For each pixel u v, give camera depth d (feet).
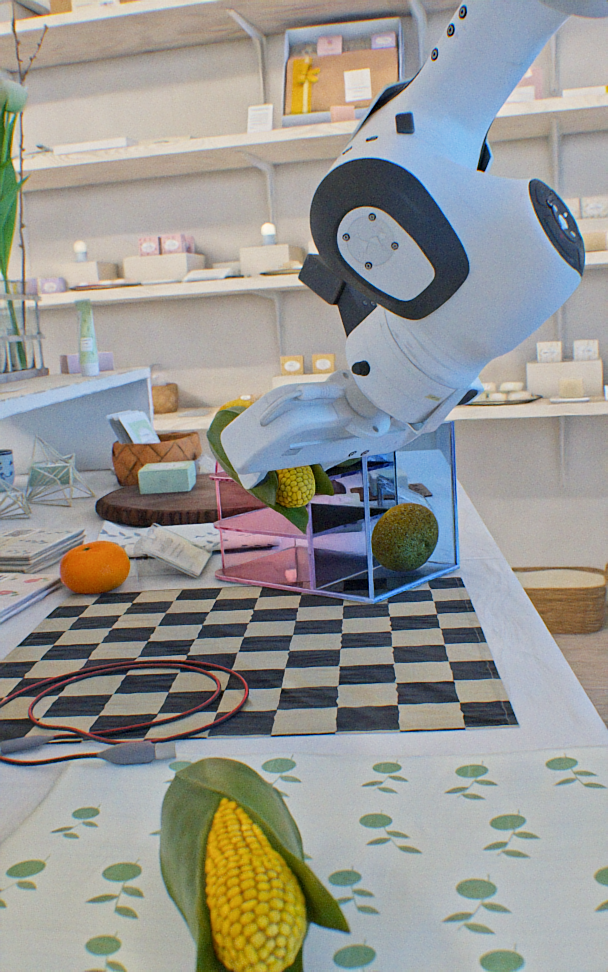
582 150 10.038
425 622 2.818
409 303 2.170
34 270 11.752
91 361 5.406
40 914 1.496
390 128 2.213
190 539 4.019
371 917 1.438
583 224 9.529
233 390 11.416
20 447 6.448
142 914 1.482
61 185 11.256
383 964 1.330
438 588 3.161
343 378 2.587
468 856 1.581
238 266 11.036
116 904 1.512
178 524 4.352
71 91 11.242
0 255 5.381
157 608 3.136
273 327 11.165
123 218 11.365
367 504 2.957
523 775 1.846
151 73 10.979
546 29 2.113
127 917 1.476
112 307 11.595
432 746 2.013
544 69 9.986
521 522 10.879
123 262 11.461
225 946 1.230
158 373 11.603
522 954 1.331
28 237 11.695
